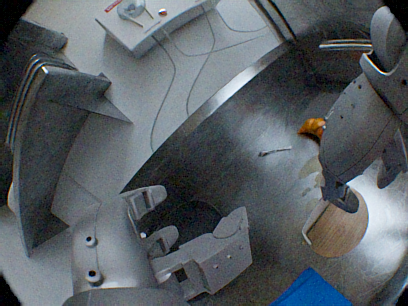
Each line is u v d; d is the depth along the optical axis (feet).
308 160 1.202
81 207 1.797
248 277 0.883
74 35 0.768
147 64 1.359
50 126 0.620
